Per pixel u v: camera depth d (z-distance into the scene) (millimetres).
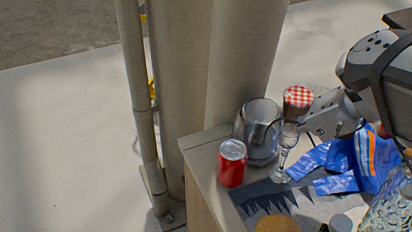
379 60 475
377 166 945
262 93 1066
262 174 1007
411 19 1059
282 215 873
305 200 953
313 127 719
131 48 1294
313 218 920
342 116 676
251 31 862
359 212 932
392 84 465
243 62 936
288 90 1091
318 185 979
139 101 1468
